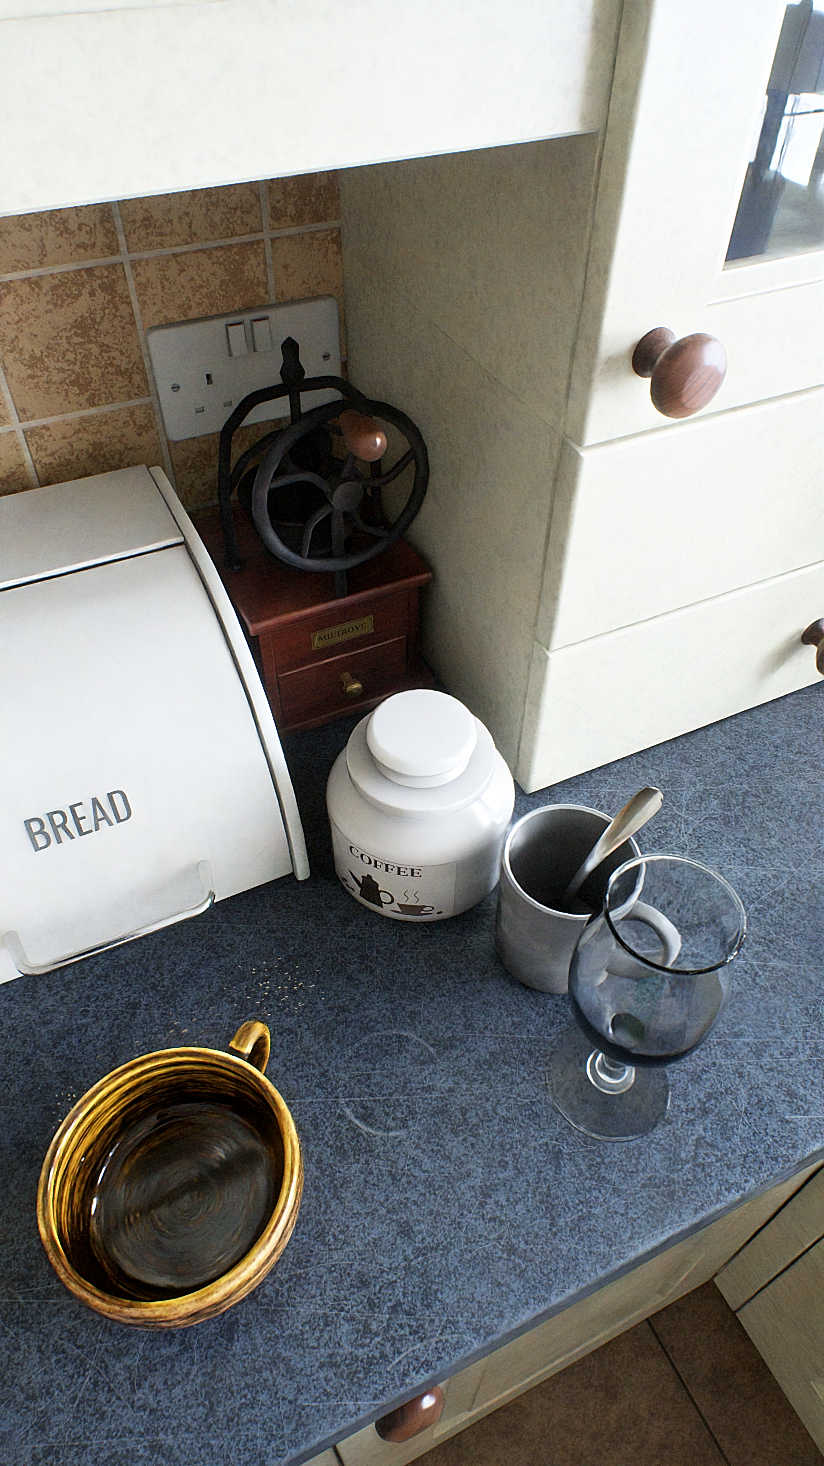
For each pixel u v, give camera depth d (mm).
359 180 620
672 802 696
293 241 666
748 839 673
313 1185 511
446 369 592
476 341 546
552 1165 519
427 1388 472
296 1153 467
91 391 674
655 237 418
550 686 614
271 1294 475
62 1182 477
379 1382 451
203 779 577
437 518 680
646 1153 524
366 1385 450
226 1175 505
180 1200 496
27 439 677
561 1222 499
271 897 636
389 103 351
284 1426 439
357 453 521
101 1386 449
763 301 471
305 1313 470
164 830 576
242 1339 462
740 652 691
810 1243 915
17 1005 581
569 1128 533
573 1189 511
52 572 595
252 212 641
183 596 593
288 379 606
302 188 645
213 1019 576
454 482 634
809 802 697
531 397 511
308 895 638
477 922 624
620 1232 496
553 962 556
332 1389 448
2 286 604
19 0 270
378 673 748
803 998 589
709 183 412
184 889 603
